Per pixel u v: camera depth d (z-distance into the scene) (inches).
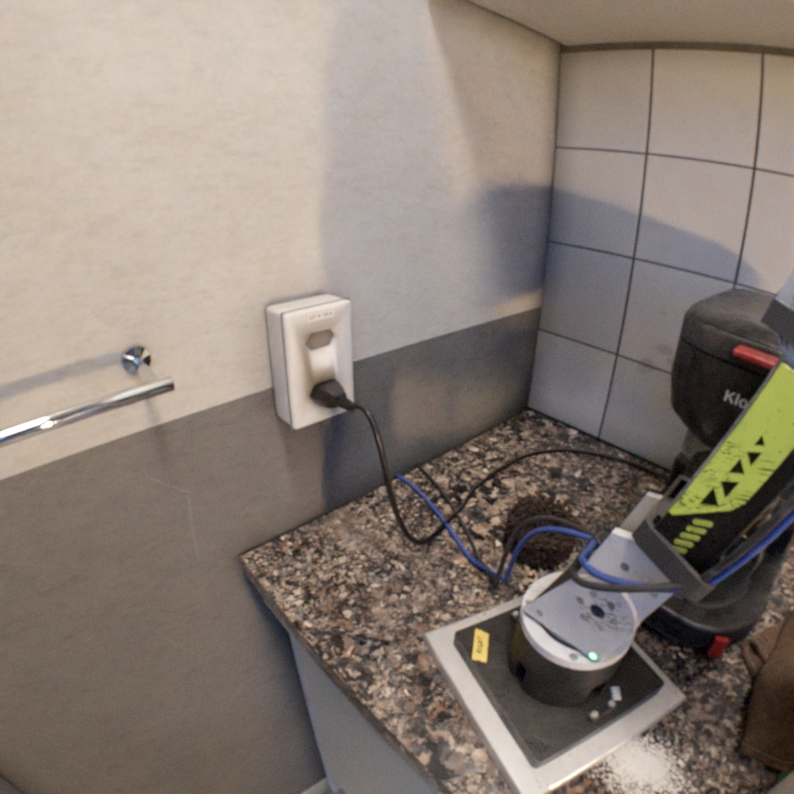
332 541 21.71
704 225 20.72
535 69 22.26
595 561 10.93
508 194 24.42
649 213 22.83
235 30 12.54
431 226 21.59
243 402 18.33
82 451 14.45
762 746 10.79
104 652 17.32
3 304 11.25
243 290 16.64
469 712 13.55
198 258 15.05
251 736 26.52
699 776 10.77
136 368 14.06
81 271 12.58
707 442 14.04
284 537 21.86
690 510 8.42
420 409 25.81
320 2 13.83
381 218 19.54
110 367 14.27
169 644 19.68
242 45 12.93
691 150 19.82
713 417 13.06
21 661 14.58
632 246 24.28
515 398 32.34
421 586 19.29
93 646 16.86
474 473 26.68
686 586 8.60
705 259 21.28
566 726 12.25
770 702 11.86
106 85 10.85
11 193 10.31
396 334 22.62
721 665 14.45
